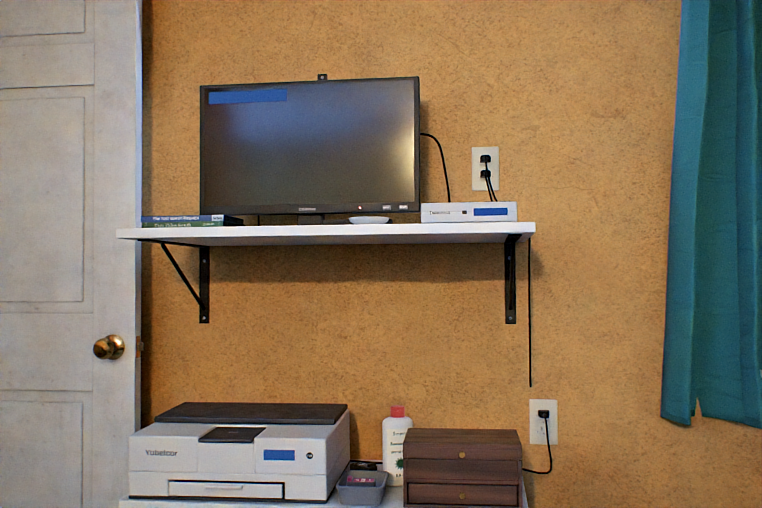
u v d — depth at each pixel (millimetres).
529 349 1789
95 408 1946
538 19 1946
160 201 2072
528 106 1943
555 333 1918
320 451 1562
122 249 1948
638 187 1900
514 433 1624
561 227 1923
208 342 2042
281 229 1590
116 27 1968
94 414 1946
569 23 1935
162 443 1599
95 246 1958
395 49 1995
